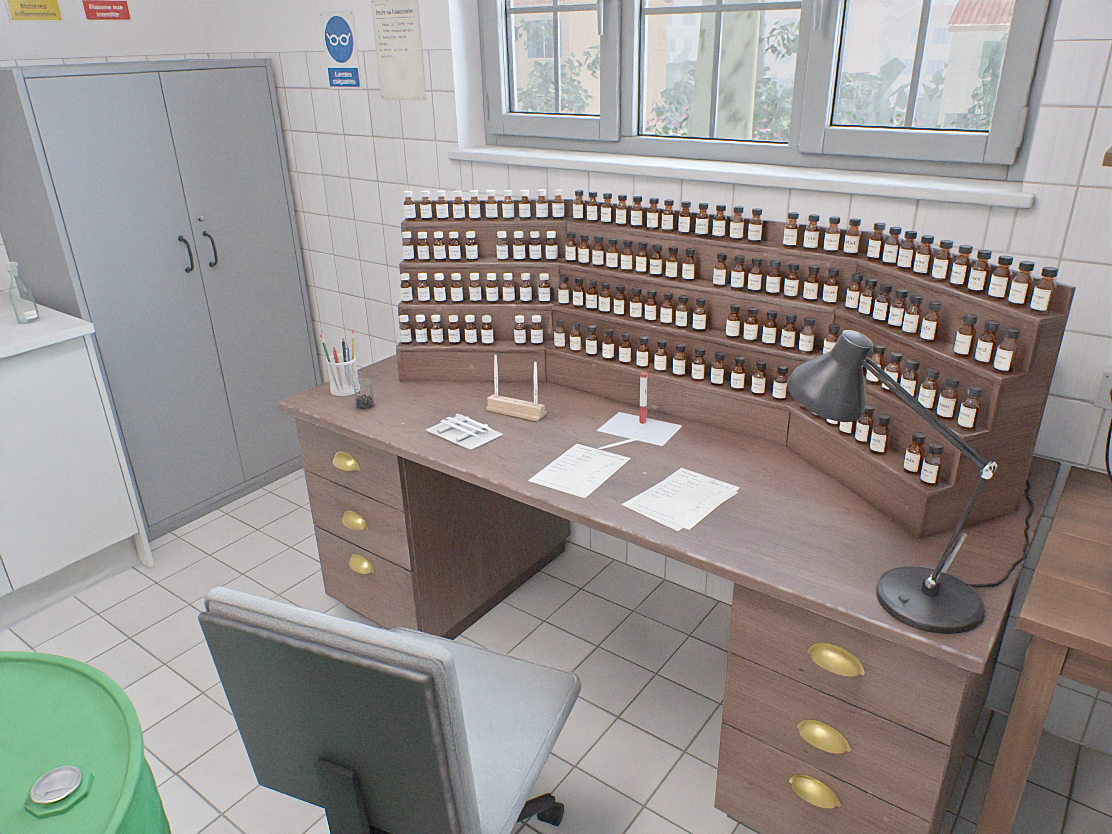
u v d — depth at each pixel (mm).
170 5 3027
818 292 1957
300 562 2857
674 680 2295
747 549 1563
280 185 3066
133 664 2406
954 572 1482
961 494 1575
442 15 2443
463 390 2300
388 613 2367
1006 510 1648
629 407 2169
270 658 1202
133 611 2632
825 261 1920
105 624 2575
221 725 2183
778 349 1945
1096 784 1949
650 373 2106
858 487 1727
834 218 1882
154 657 2433
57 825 894
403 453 1992
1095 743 2037
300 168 3093
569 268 2297
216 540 2996
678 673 2319
